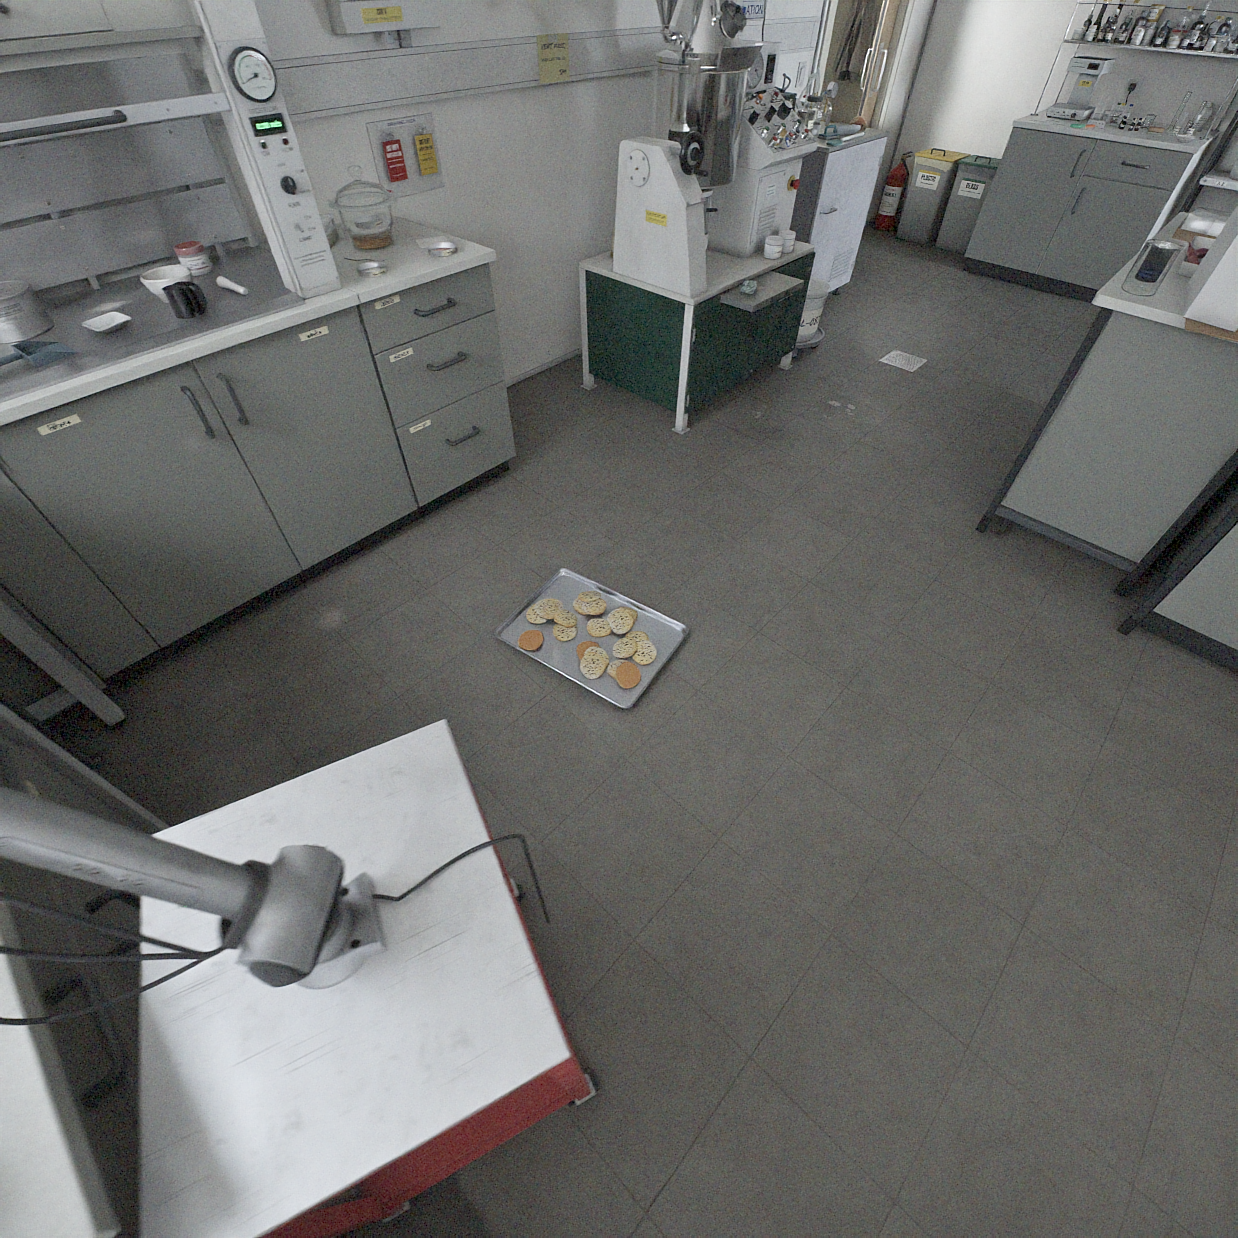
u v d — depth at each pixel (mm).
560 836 1546
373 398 1928
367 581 2179
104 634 1693
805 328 3250
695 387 2705
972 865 1488
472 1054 589
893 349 3452
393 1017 610
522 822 1571
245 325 1549
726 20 2032
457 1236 1049
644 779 1652
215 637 2002
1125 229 3586
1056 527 2168
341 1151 538
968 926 1393
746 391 3115
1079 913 1408
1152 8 3334
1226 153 3487
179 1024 604
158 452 1558
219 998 620
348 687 1863
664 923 1404
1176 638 1946
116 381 1391
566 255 3005
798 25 3261
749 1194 1086
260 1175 526
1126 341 1744
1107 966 1331
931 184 4481
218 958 646
